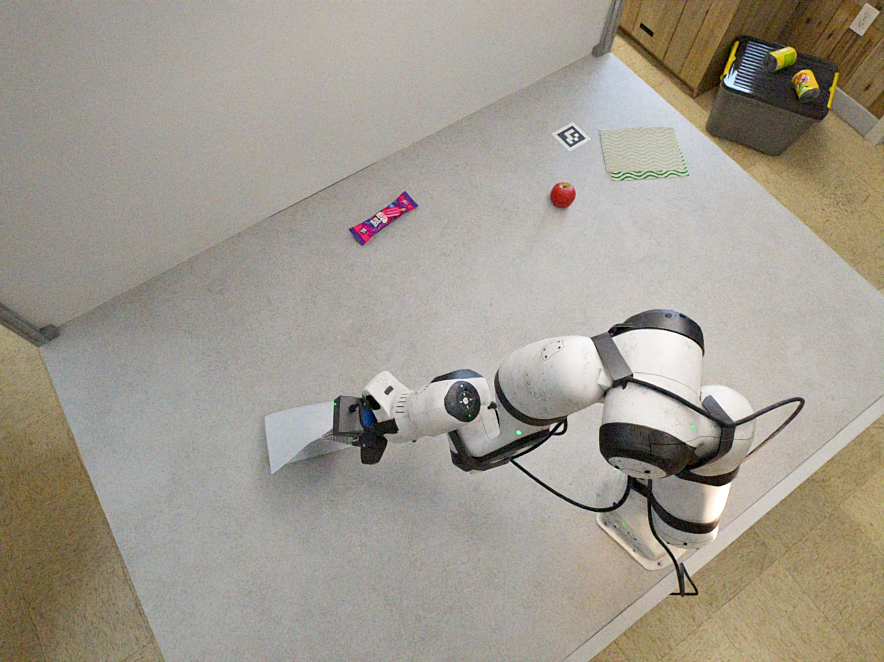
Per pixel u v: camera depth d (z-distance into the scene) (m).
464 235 1.564
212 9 1.057
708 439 0.705
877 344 1.423
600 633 1.160
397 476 1.292
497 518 1.253
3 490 1.972
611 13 1.738
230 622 1.168
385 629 1.162
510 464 1.302
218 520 1.253
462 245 1.550
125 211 1.298
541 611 1.175
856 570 1.852
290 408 1.321
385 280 1.505
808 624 1.787
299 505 1.266
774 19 2.557
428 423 0.933
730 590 1.831
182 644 1.151
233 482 1.287
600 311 1.465
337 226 1.578
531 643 1.150
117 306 1.477
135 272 1.463
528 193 1.623
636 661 1.749
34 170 1.099
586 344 0.725
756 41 2.473
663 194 1.620
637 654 1.757
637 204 1.605
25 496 1.963
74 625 1.795
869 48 2.431
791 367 1.398
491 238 1.559
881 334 1.434
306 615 1.173
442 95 1.610
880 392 1.369
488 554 1.222
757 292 1.486
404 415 0.967
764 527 1.912
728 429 0.686
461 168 1.661
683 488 0.854
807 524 1.914
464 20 1.437
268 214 1.582
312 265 1.526
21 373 2.156
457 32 1.455
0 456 2.022
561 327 1.446
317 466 1.302
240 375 1.395
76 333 1.445
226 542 1.233
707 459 0.731
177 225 1.421
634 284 1.497
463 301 1.478
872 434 2.043
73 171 1.148
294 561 1.217
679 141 1.702
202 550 1.227
